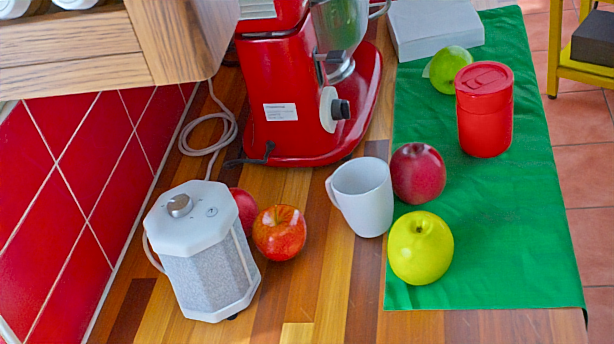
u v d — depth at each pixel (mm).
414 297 859
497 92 940
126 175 1063
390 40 1350
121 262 1023
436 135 1094
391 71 1265
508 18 1315
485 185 984
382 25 1402
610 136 2360
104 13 493
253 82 1018
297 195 1055
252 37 997
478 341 793
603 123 2418
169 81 523
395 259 844
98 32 503
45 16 511
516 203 945
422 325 826
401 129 1121
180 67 513
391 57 1302
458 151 1053
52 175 871
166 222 834
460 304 836
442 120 1119
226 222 821
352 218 921
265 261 962
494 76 974
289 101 1023
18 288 791
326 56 1010
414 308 846
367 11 1152
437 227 840
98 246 970
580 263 1980
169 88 1242
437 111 1141
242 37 985
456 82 975
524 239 893
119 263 1018
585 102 2527
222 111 1282
